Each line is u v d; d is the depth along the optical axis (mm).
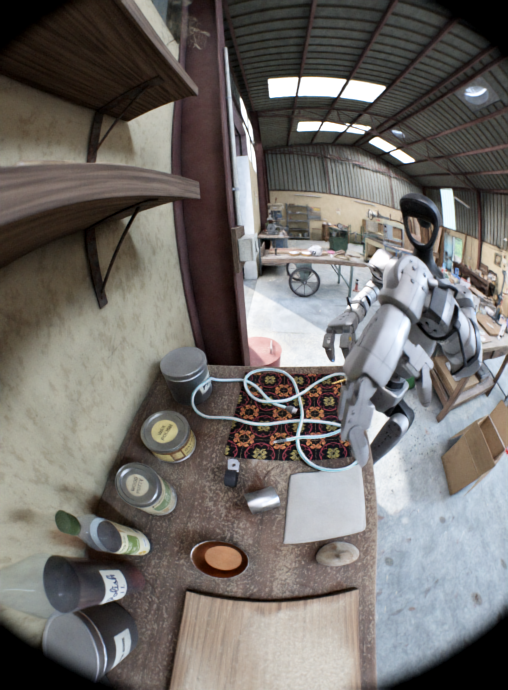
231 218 645
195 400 492
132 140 268
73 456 209
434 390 1232
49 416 183
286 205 7998
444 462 605
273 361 1248
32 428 131
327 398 482
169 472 332
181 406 496
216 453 381
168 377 451
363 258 5656
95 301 340
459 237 4420
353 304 601
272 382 550
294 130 4570
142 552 122
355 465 310
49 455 147
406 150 3303
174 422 397
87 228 259
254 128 3244
